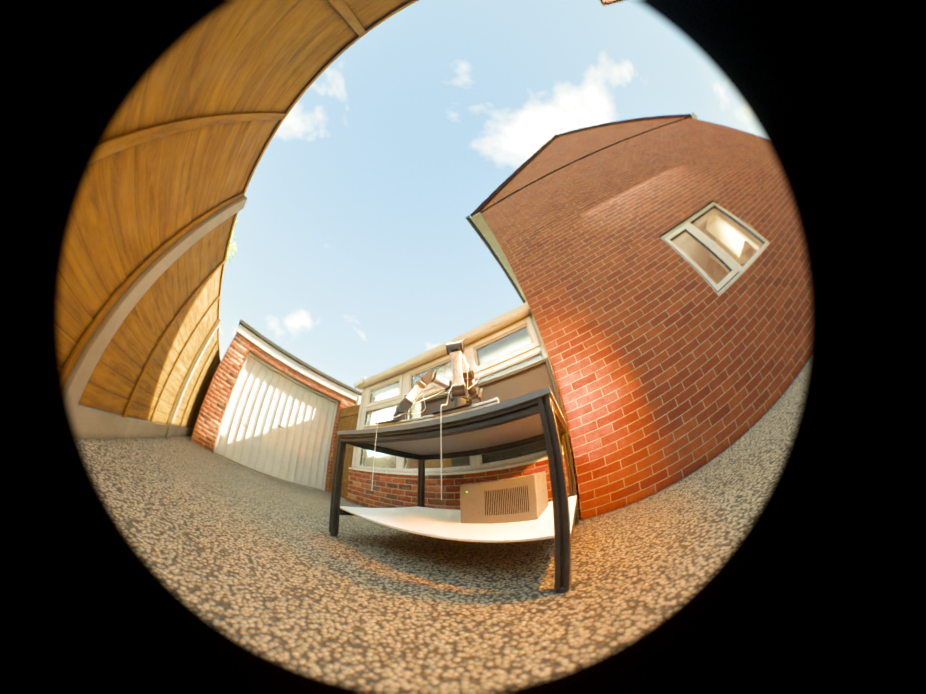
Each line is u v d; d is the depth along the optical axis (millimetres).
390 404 2889
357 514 794
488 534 512
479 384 1913
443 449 1441
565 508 368
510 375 1766
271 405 2740
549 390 659
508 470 1388
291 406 3069
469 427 780
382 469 2236
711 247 653
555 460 508
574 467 1057
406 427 955
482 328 2439
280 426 2654
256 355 2826
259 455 2074
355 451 2737
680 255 990
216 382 1935
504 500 740
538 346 1946
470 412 810
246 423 2176
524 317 2254
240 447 1866
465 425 807
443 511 1145
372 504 1903
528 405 687
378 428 1058
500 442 1322
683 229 978
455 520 827
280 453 2411
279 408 2846
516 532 473
